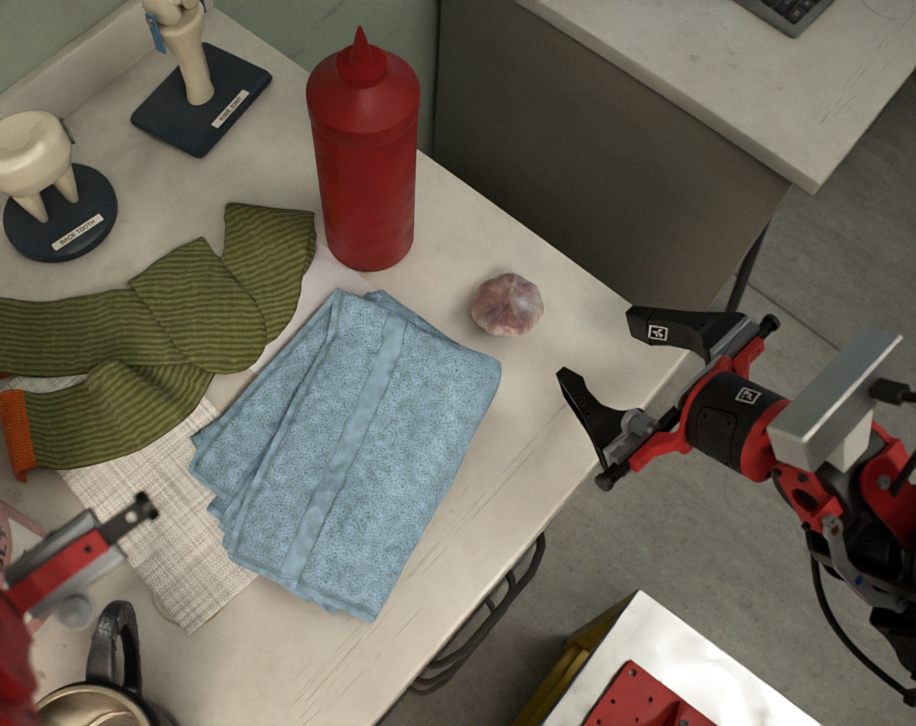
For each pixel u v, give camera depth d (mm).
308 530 620
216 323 709
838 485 464
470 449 685
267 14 960
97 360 703
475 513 665
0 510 547
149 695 611
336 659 623
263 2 942
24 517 601
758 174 1029
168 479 670
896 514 469
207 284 722
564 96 1175
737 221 1115
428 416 657
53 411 685
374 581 628
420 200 774
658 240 1263
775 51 1036
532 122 1267
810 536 542
